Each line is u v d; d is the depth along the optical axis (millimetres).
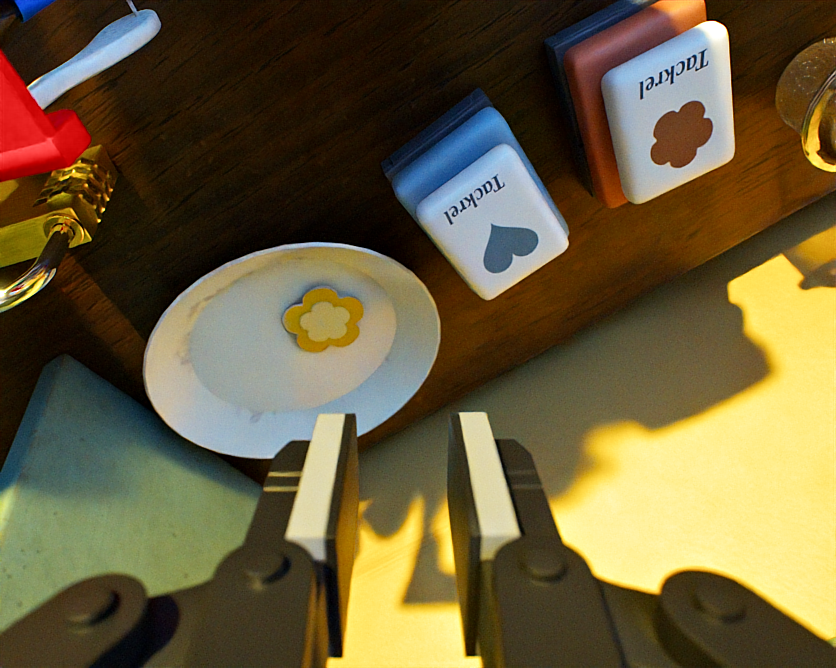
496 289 255
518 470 101
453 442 105
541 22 240
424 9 229
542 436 361
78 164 223
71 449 266
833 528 258
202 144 245
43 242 203
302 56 231
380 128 255
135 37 156
